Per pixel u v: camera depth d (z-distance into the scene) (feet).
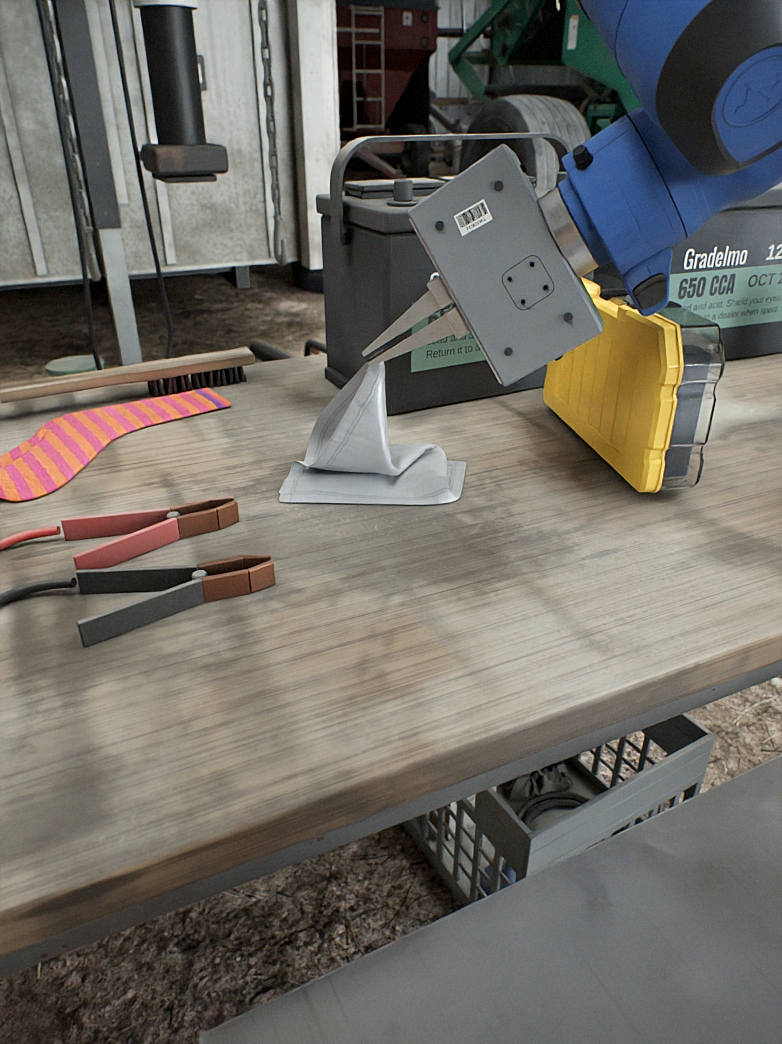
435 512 1.960
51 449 2.282
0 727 1.286
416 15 35.609
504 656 1.446
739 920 1.224
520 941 1.194
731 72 1.195
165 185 10.170
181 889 1.278
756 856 1.328
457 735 1.265
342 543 1.823
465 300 1.730
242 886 3.771
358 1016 1.097
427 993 1.125
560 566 1.728
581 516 1.938
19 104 9.163
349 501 2.003
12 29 8.825
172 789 1.167
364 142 2.360
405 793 1.234
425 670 1.411
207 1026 3.197
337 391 2.797
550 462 2.232
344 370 2.808
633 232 1.556
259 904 3.685
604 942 1.192
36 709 1.324
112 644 1.483
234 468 2.204
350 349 2.714
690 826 1.384
